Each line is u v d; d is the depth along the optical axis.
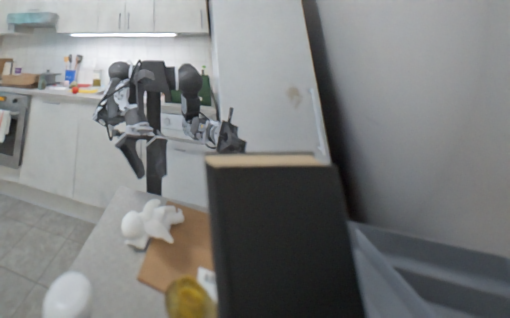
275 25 1.381
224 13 1.499
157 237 0.412
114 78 0.881
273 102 1.287
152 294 0.332
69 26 2.269
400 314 0.311
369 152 1.031
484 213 0.615
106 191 1.537
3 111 1.865
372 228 0.417
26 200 1.774
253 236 0.256
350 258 0.250
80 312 0.261
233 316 0.240
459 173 0.670
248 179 0.270
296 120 1.233
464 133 0.651
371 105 1.002
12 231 1.483
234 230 0.258
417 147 0.797
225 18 1.489
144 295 0.331
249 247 0.254
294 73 1.289
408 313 0.312
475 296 0.315
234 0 1.498
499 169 0.578
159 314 0.307
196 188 1.361
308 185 0.267
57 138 1.753
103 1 2.209
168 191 1.405
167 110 1.528
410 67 0.806
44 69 2.612
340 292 0.243
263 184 0.268
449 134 0.691
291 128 1.231
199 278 0.353
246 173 0.271
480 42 0.602
